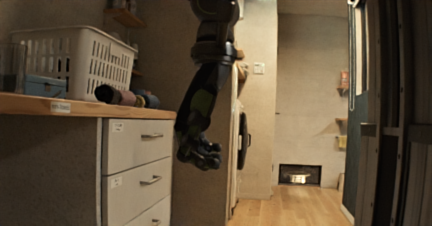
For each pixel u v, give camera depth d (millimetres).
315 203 3767
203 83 491
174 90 2191
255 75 3954
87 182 840
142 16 2227
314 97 4763
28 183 866
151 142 1186
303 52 4788
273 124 3922
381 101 374
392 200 324
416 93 291
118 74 1299
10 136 876
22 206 870
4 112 475
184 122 492
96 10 1791
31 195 865
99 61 1130
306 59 4781
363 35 3094
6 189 879
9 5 1108
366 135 433
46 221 858
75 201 845
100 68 1145
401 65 308
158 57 2208
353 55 3270
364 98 2834
